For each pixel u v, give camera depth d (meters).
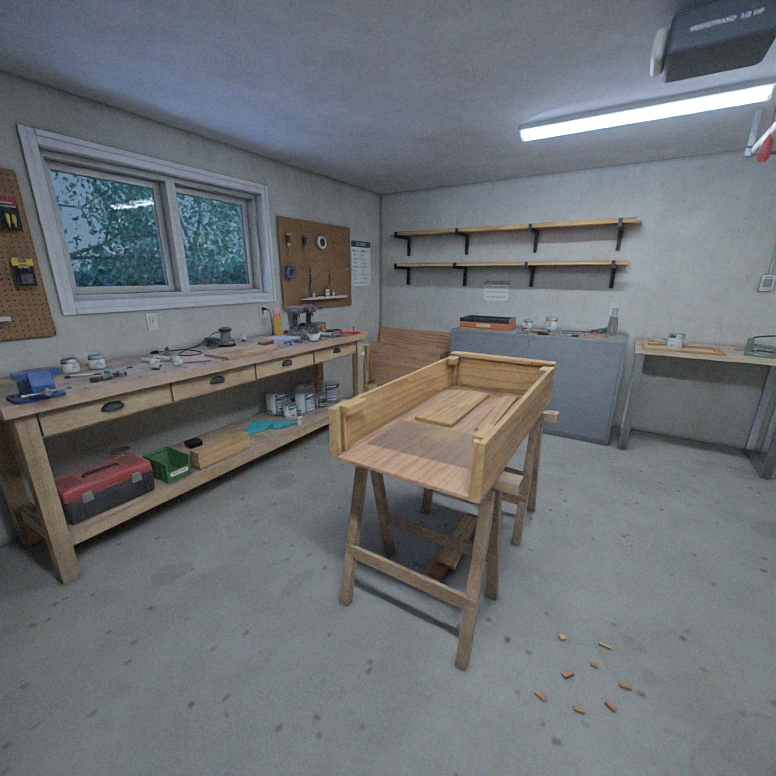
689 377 3.331
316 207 3.607
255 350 2.538
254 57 1.652
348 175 3.592
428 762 1.146
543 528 2.213
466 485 1.264
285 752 1.168
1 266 1.864
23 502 2.001
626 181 3.224
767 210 2.836
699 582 1.827
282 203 3.265
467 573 1.875
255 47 1.580
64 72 1.783
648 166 3.126
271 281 3.283
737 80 1.825
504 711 1.281
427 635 1.551
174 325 2.648
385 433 1.677
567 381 3.330
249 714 1.269
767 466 2.750
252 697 1.320
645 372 3.493
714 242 3.031
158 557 1.971
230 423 3.170
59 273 2.061
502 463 1.366
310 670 1.411
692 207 3.048
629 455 3.124
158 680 1.374
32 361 2.037
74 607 1.673
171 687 1.351
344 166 3.296
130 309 2.382
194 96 2.017
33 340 2.027
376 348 4.515
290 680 1.376
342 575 1.691
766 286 2.920
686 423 3.426
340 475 2.789
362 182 3.859
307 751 1.171
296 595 1.741
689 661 1.451
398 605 1.691
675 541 2.110
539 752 1.171
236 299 3.020
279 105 2.118
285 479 2.730
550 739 1.204
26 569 1.887
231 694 1.329
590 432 3.335
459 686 1.359
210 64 1.709
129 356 2.436
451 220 4.072
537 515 2.333
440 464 1.404
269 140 2.669
